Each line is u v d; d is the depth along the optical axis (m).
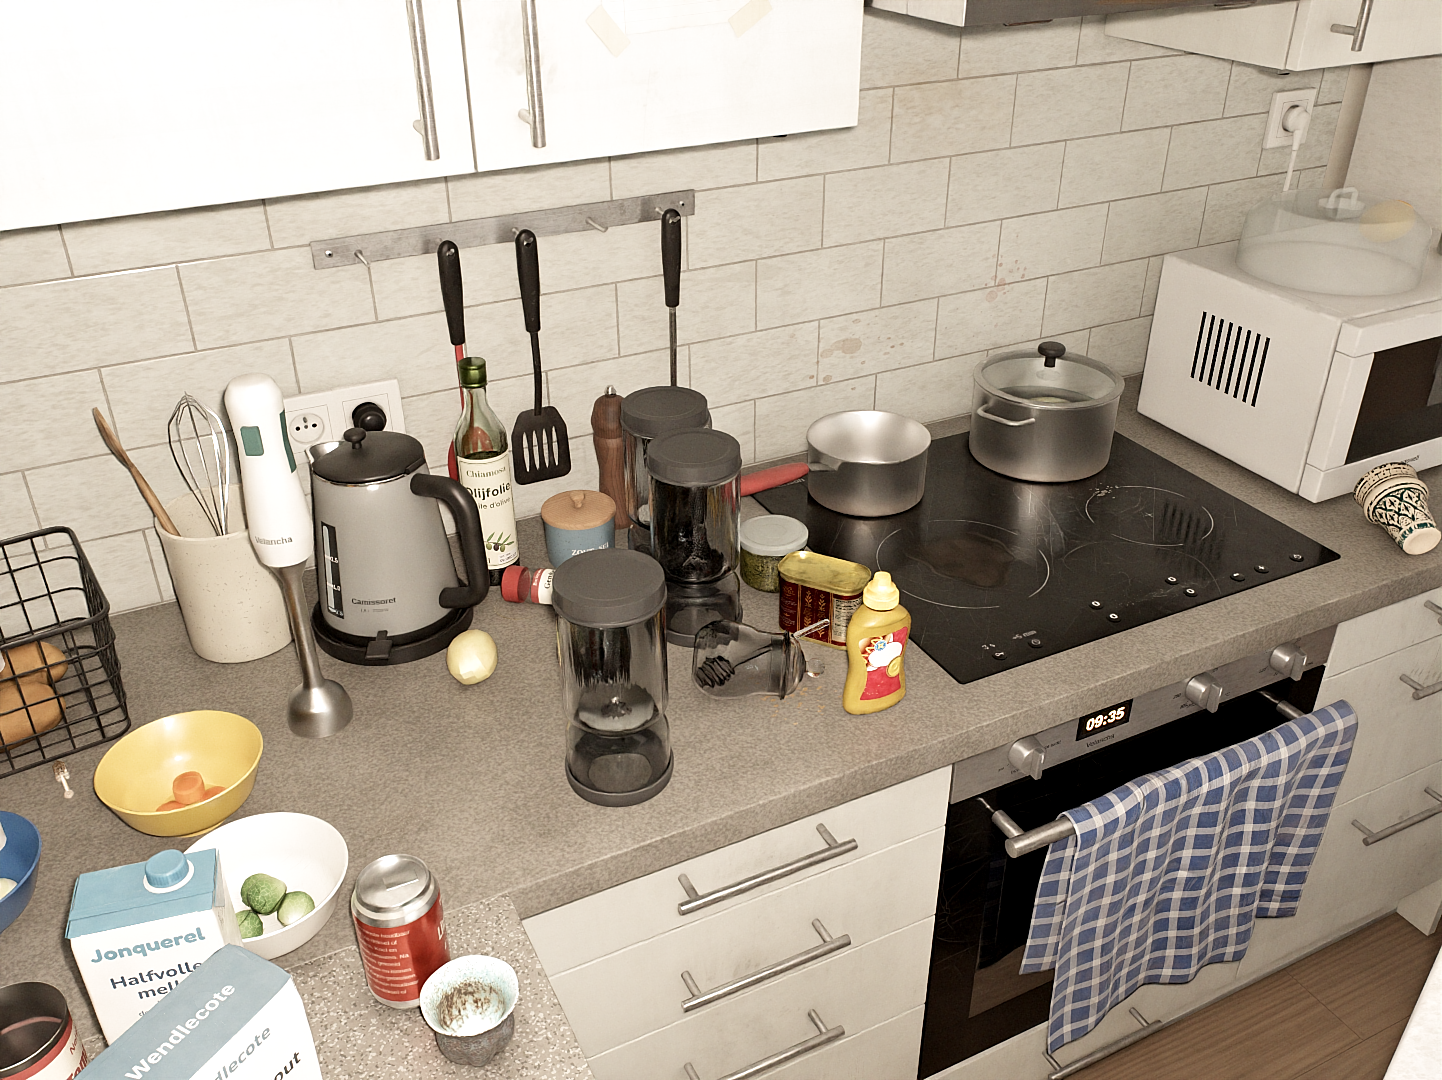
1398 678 1.733
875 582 1.233
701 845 1.176
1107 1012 1.647
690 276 1.613
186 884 0.841
